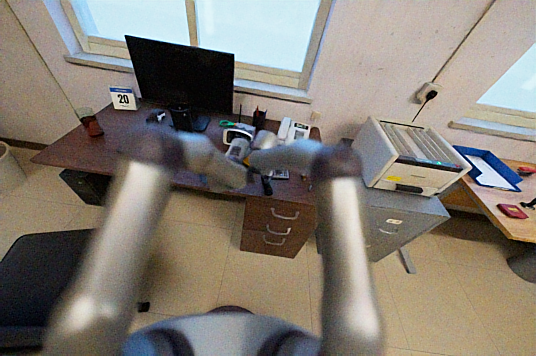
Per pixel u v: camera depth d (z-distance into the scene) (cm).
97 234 27.2
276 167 49.8
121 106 119.6
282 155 45.4
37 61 123.9
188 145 34.4
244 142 70.7
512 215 96.6
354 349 28.1
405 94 115.7
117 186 28.0
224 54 91.4
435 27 92.5
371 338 27.9
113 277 26.6
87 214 147.4
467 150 133.0
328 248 32.6
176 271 128.1
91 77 128.0
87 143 96.1
